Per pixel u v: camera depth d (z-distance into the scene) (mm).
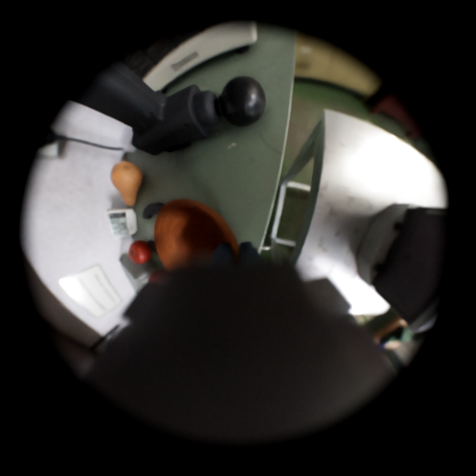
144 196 167
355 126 70
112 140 104
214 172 107
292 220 850
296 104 446
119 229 172
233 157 95
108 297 173
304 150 215
